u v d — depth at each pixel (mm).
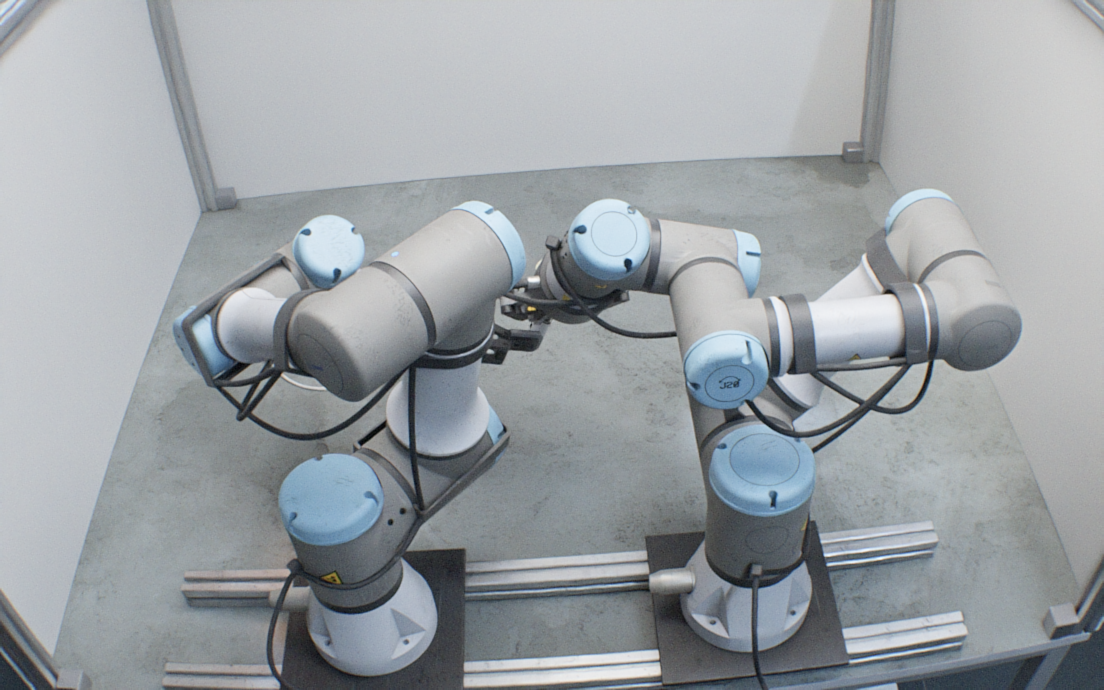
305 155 1619
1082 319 955
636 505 1123
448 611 988
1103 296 903
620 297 1026
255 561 1091
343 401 1278
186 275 1512
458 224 738
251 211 1634
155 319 1418
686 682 909
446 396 827
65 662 985
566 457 1184
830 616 948
